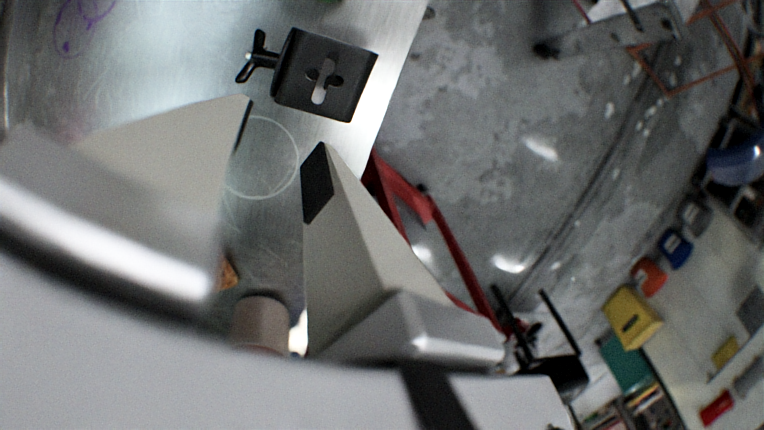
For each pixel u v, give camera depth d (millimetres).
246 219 307
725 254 1523
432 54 1007
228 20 185
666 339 1979
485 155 1316
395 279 61
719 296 1526
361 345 52
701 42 923
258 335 324
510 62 1053
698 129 1359
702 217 1575
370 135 276
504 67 1065
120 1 137
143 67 186
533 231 1668
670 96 1162
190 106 53
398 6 204
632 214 1758
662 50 1002
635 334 2069
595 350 3296
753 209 1241
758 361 946
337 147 278
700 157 1532
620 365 2620
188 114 51
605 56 1042
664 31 357
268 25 196
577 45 785
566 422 54
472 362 56
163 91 206
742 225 1181
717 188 1533
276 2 185
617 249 1972
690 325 1765
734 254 1427
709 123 1332
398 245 76
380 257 64
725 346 1299
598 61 1059
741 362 1132
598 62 1063
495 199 1480
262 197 295
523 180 1433
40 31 105
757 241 1029
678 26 303
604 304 2493
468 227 1564
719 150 684
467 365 57
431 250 1621
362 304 58
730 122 1213
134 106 205
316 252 79
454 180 1374
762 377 854
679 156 1492
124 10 145
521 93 1145
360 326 54
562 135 1298
